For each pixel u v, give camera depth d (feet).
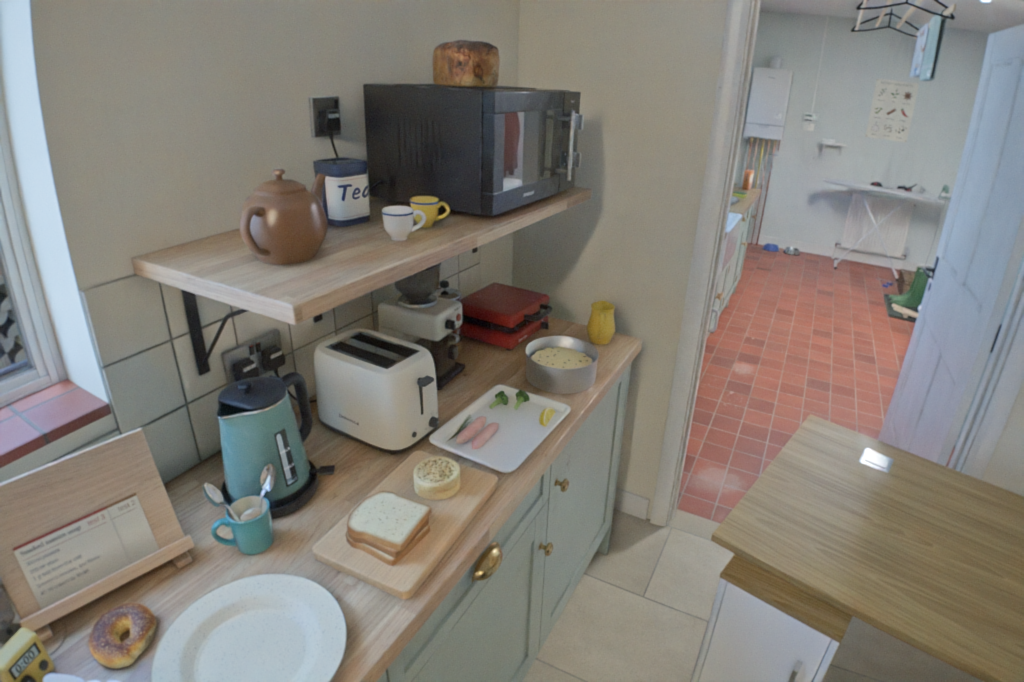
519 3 6.177
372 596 2.892
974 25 15.483
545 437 4.194
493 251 6.874
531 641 5.025
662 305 6.674
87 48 2.580
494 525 3.468
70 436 2.929
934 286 7.884
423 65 5.001
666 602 6.549
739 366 12.240
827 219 20.550
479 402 4.609
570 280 7.097
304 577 2.966
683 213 6.202
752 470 8.930
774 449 9.478
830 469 4.943
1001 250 5.527
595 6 5.849
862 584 3.743
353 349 4.125
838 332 14.262
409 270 3.258
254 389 3.279
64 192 2.660
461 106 3.911
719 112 5.633
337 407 4.056
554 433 4.334
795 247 21.335
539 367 4.847
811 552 4.021
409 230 3.562
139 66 2.854
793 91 19.595
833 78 18.885
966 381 5.859
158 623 2.596
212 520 3.282
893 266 18.943
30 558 2.461
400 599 2.889
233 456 3.203
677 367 6.792
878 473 4.905
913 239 19.462
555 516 4.843
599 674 5.671
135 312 3.133
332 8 3.950
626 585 6.760
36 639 2.158
